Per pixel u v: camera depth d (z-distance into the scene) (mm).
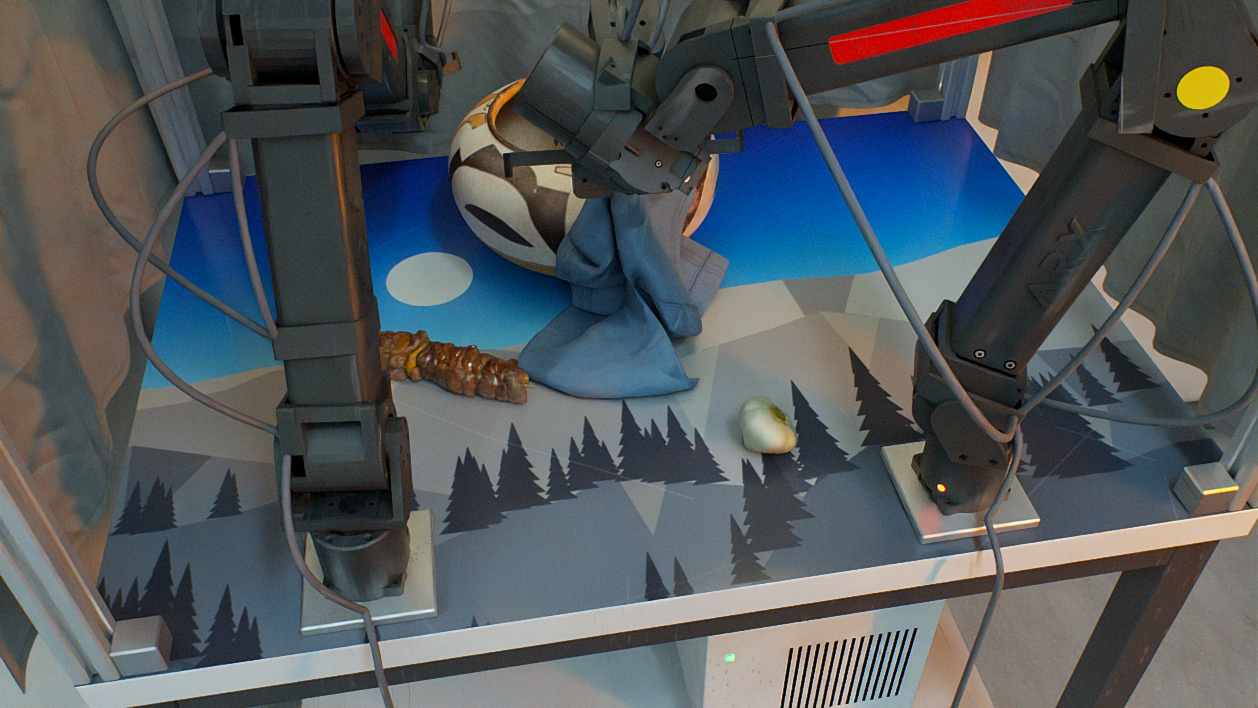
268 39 591
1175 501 817
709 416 887
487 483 837
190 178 597
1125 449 857
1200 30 522
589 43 651
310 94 603
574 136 655
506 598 759
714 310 985
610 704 1329
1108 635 964
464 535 800
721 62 602
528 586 766
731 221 1086
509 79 1148
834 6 575
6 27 766
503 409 895
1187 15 518
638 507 818
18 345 711
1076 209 618
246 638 737
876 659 1219
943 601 1162
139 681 719
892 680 1256
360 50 603
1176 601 905
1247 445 787
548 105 645
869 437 869
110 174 941
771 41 568
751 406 841
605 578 771
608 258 896
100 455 827
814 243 1058
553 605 755
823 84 602
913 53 578
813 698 1254
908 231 1071
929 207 1101
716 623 808
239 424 885
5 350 699
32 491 618
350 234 641
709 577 771
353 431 686
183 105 1058
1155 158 580
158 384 920
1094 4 541
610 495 827
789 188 1128
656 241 899
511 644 763
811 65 596
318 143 617
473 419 887
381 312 987
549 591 763
